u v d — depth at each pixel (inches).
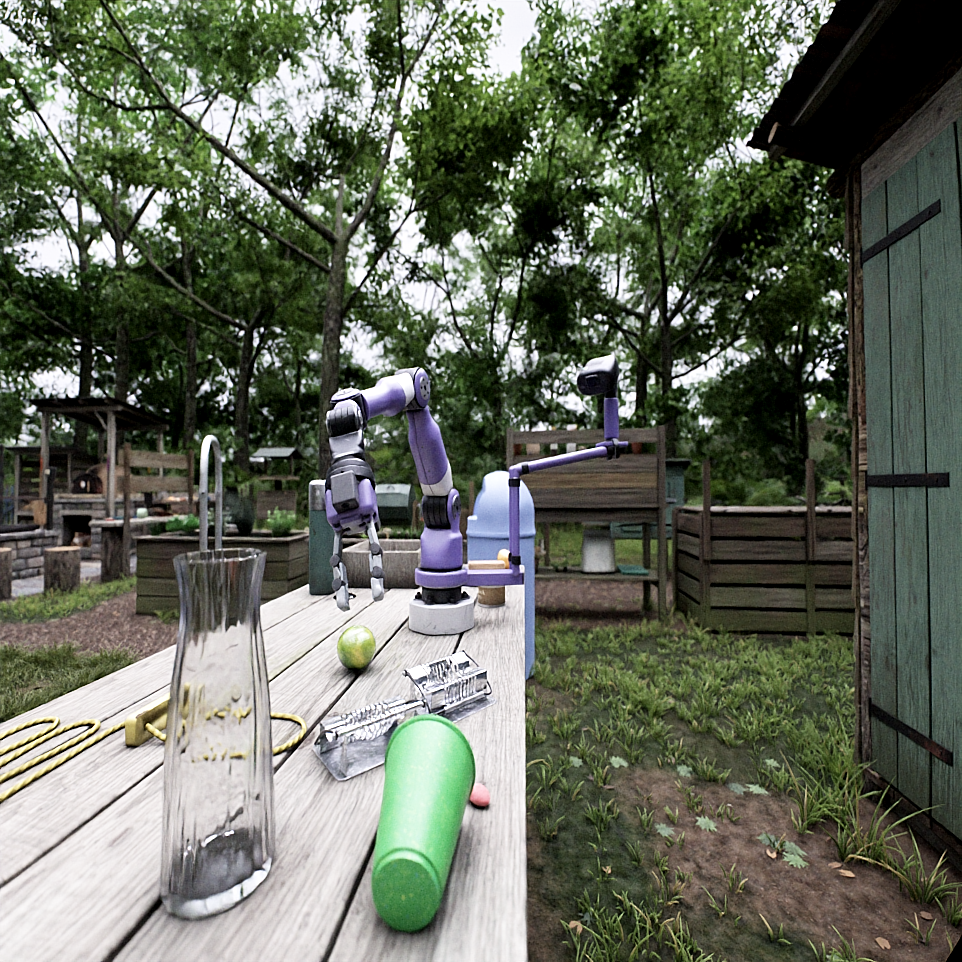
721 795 69.83
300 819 16.33
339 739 19.38
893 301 62.27
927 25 55.19
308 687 27.21
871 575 66.49
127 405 309.74
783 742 83.96
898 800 62.58
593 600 191.90
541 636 146.24
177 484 265.39
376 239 704.83
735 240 623.09
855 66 63.83
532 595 116.16
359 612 44.16
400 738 15.41
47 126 576.76
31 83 1231.26
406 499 246.69
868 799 68.32
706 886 53.83
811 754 80.12
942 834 55.34
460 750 15.24
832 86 65.09
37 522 306.83
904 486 60.60
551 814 66.18
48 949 11.50
